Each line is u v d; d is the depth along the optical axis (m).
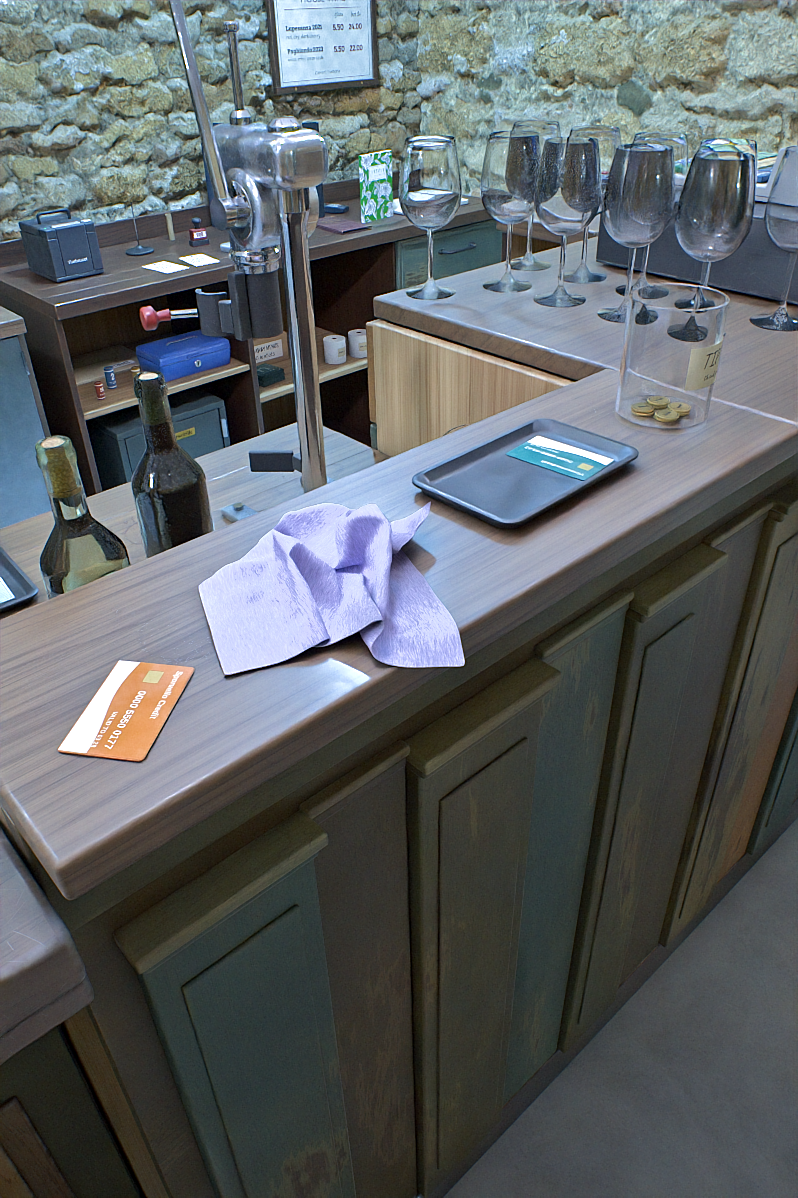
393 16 3.197
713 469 0.779
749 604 1.133
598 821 1.093
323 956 0.756
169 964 0.616
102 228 2.751
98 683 0.555
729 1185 1.332
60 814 0.465
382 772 0.717
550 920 1.137
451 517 0.719
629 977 1.523
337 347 3.061
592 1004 1.380
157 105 2.759
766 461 0.821
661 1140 1.390
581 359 1.026
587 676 0.907
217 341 2.713
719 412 0.884
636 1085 1.463
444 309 1.200
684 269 1.267
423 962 0.900
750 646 1.182
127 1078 0.671
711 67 2.526
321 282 3.320
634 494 0.744
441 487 0.755
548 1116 1.426
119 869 0.464
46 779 0.486
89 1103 1.030
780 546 1.093
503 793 0.851
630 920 1.340
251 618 0.604
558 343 1.071
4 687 0.554
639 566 0.885
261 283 1.036
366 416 3.448
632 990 1.575
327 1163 0.940
